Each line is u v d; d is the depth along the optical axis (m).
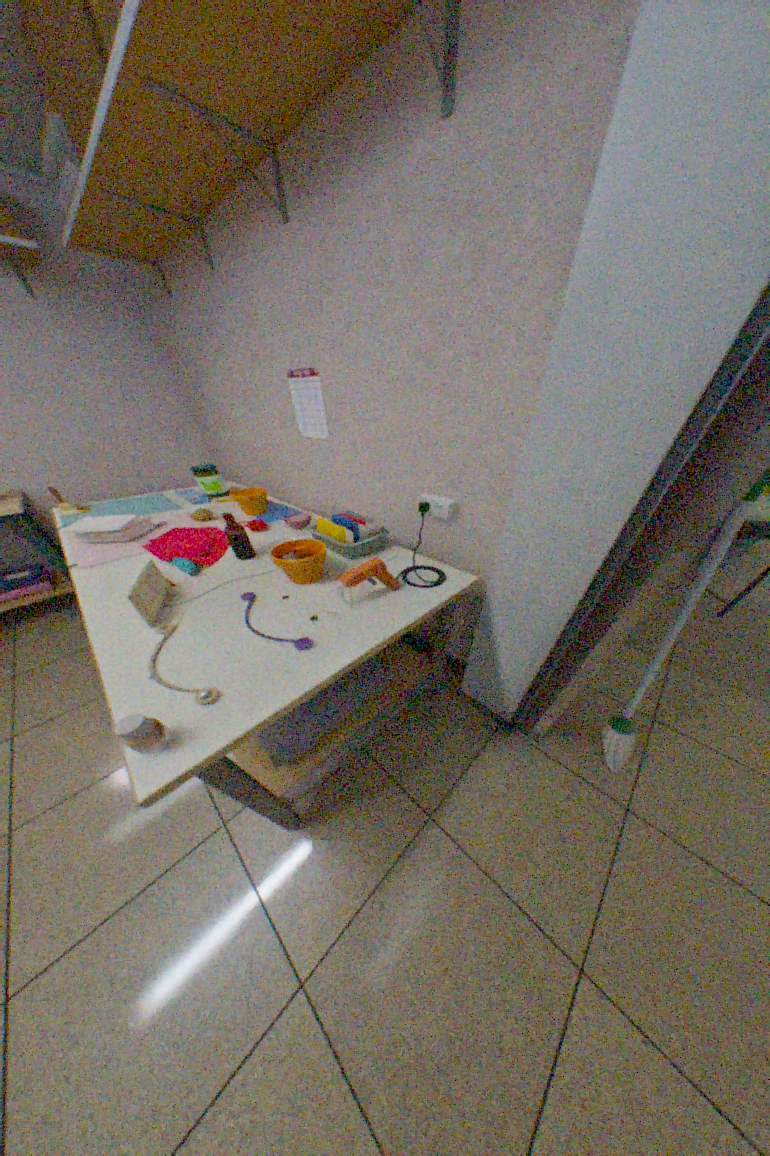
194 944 0.711
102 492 1.950
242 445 1.782
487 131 0.494
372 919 0.746
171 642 0.630
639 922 0.743
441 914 0.754
